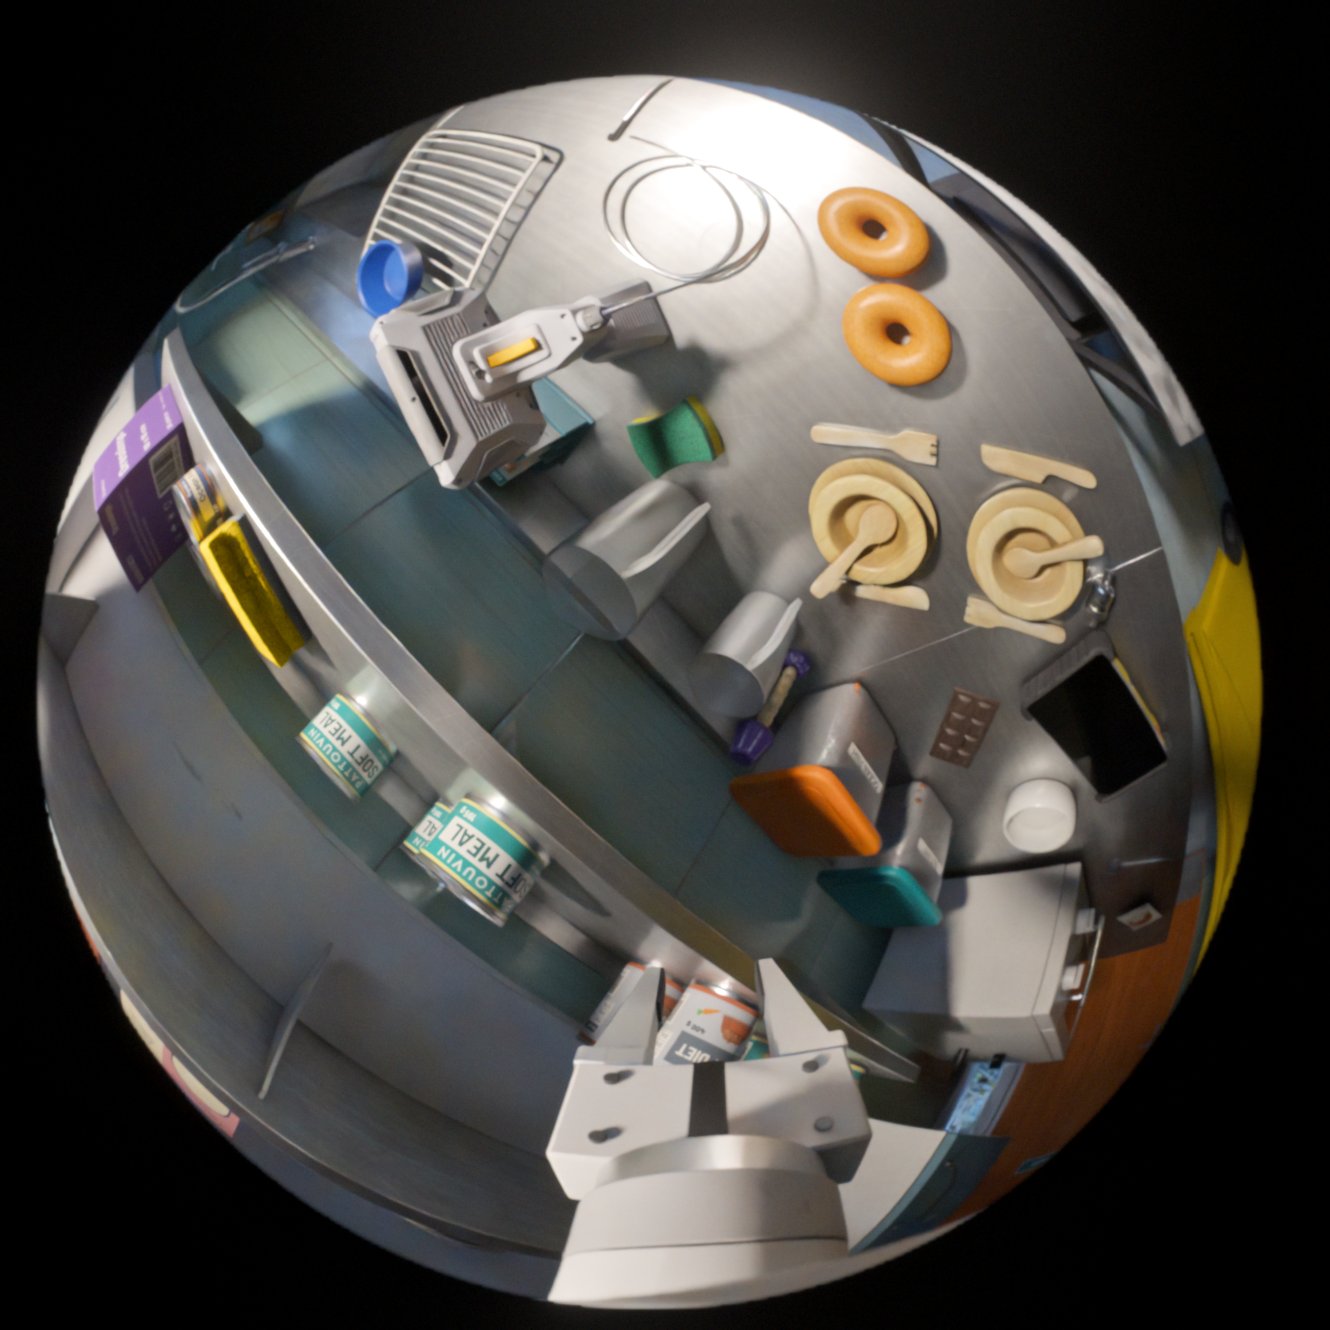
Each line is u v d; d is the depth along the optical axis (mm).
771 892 701
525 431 365
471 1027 445
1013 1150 784
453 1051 425
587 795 596
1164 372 119
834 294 310
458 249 415
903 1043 791
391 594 528
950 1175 306
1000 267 195
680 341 420
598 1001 529
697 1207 65
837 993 723
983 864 698
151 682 339
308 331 509
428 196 343
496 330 309
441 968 452
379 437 555
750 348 393
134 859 248
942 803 666
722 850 675
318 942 390
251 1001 283
